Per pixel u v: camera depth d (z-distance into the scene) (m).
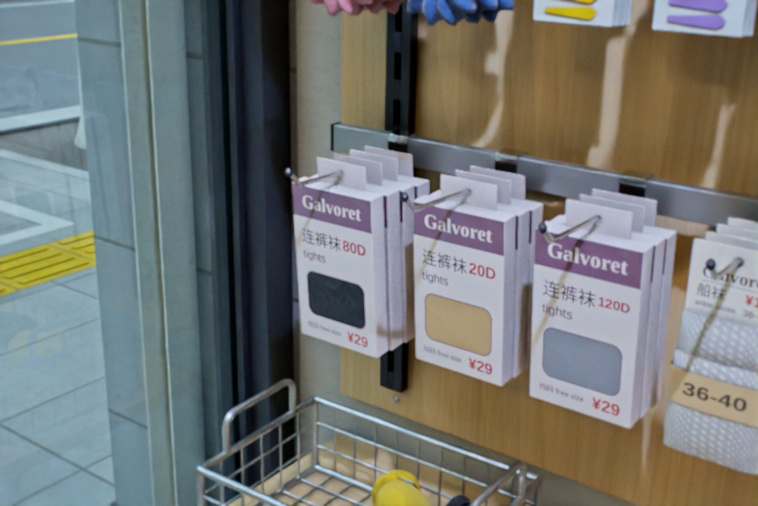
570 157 0.971
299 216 0.991
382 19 1.064
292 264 1.267
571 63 0.945
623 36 0.907
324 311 1.015
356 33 1.090
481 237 0.894
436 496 1.143
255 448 1.329
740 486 0.952
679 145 0.901
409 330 1.032
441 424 1.162
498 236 0.882
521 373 1.074
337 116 1.158
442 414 1.157
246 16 1.137
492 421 1.115
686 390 0.776
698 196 0.852
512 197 0.944
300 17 1.153
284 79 1.179
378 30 1.071
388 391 1.200
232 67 1.155
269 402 1.289
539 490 1.005
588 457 1.049
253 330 1.270
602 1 0.786
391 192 0.953
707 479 0.971
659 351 0.887
